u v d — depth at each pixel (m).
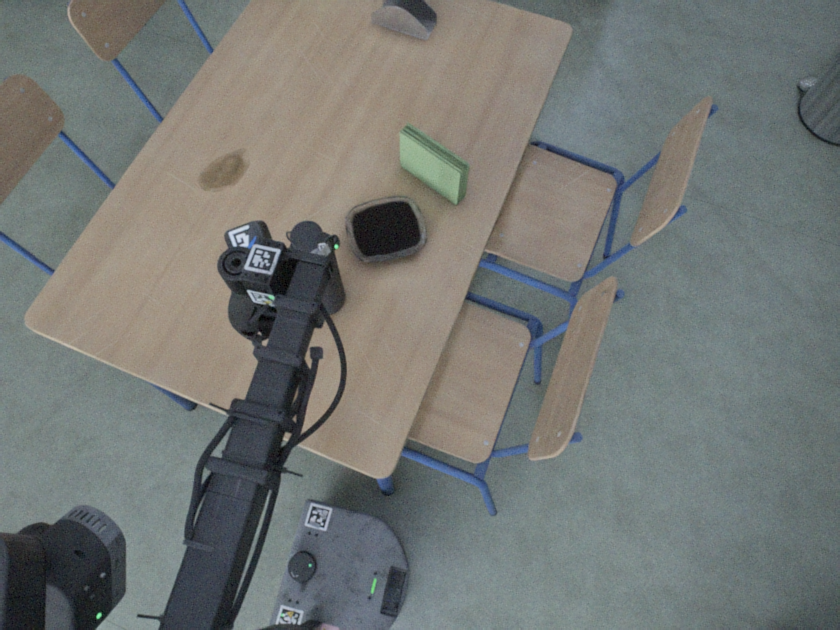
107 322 1.154
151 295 1.177
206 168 1.296
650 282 2.034
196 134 1.334
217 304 1.169
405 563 1.547
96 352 1.129
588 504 1.748
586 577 1.670
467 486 1.769
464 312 1.489
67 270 1.199
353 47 1.437
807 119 2.281
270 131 1.336
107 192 2.179
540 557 1.691
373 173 1.291
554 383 1.160
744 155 2.247
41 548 0.429
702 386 1.889
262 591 1.656
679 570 1.676
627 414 1.854
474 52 1.431
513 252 1.556
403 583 1.565
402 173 1.291
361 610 1.494
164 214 1.251
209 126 1.342
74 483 1.770
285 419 0.558
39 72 2.415
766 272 2.050
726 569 1.676
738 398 1.873
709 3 2.572
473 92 1.381
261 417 0.556
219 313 1.161
